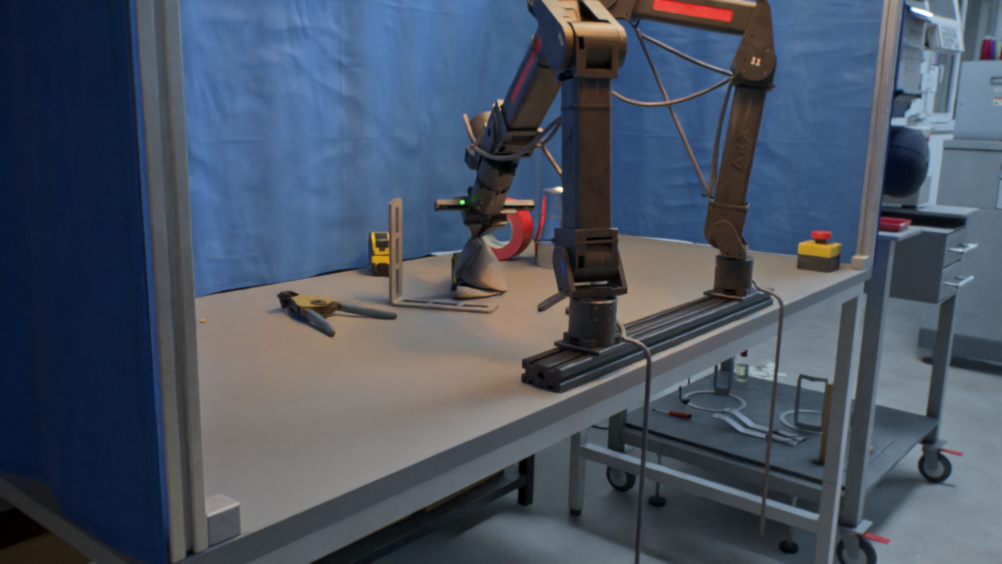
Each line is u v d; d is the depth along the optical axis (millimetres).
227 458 818
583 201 1072
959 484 2743
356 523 786
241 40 1472
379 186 1754
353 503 765
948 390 3666
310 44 1580
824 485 1990
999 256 3767
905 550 2324
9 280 727
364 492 774
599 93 1064
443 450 851
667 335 1211
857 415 2122
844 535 2189
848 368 1915
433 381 1055
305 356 1145
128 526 637
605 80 1066
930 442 2730
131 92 573
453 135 1912
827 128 1925
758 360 4037
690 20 1345
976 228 3808
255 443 855
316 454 832
